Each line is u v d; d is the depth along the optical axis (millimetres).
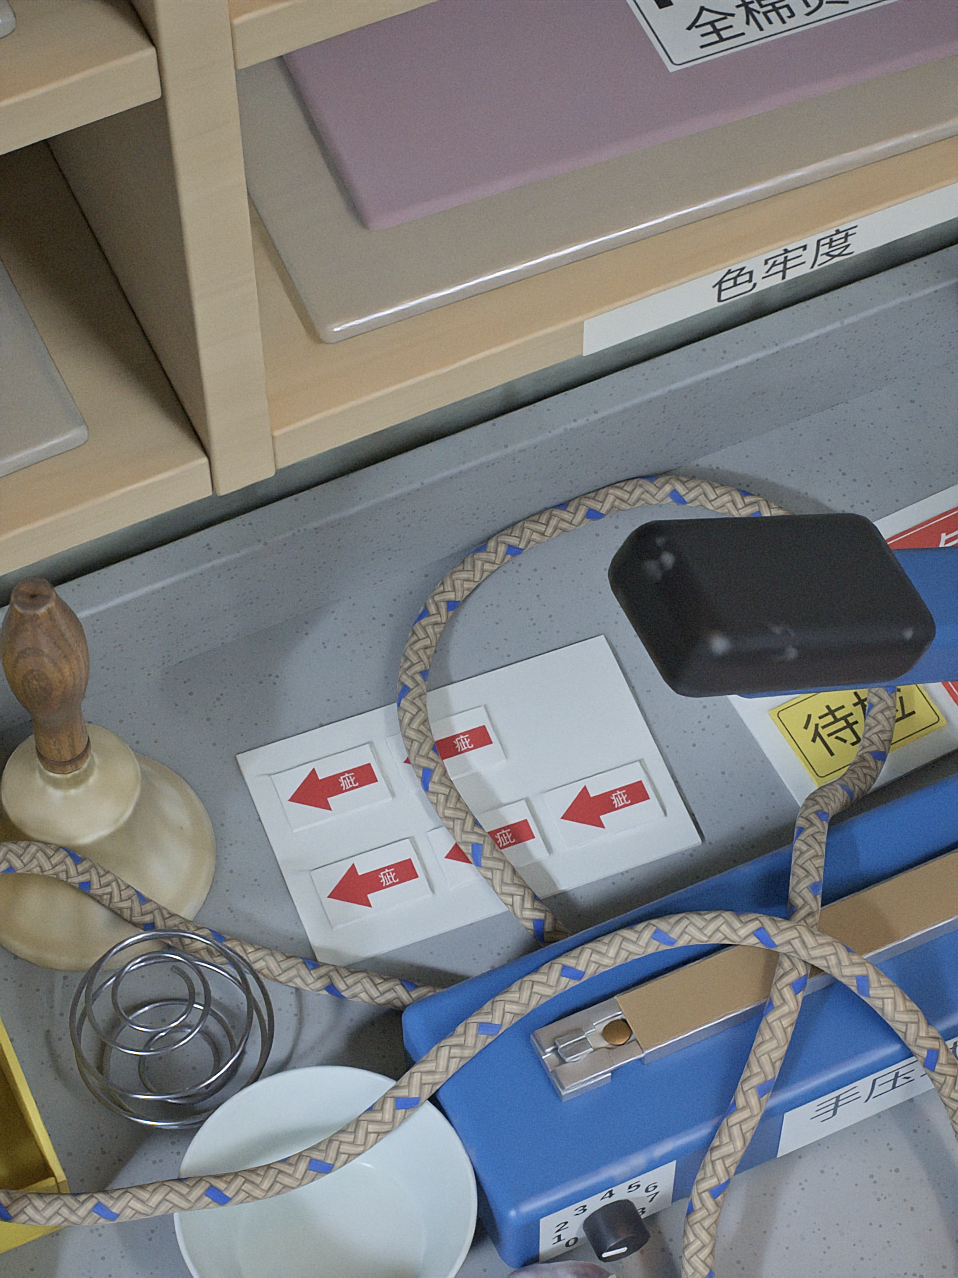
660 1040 1005
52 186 651
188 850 1096
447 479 1128
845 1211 1042
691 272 639
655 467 1180
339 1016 1078
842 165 653
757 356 1152
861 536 848
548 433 1135
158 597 1109
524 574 1165
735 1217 1041
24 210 648
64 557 1132
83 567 1142
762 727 1130
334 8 533
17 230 646
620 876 1104
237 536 1113
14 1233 1026
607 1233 1000
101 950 1081
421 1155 1018
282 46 535
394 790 1118
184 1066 1069
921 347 1194
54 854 1041
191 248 564
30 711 1010
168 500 622
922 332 1186
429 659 1138
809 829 1040
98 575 1106
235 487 627
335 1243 1026
